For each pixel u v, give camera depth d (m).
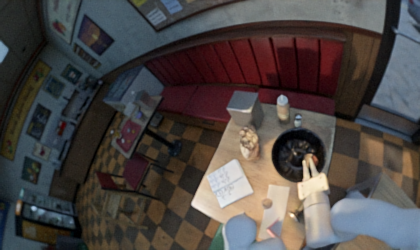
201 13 0.866
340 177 1.017
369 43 0.418
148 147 2.417
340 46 0.536
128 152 1.317
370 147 0.921
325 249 0.696
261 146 0.745
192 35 1.127
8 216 1.116
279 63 0.930
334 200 0.977
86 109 3.039
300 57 0.786
